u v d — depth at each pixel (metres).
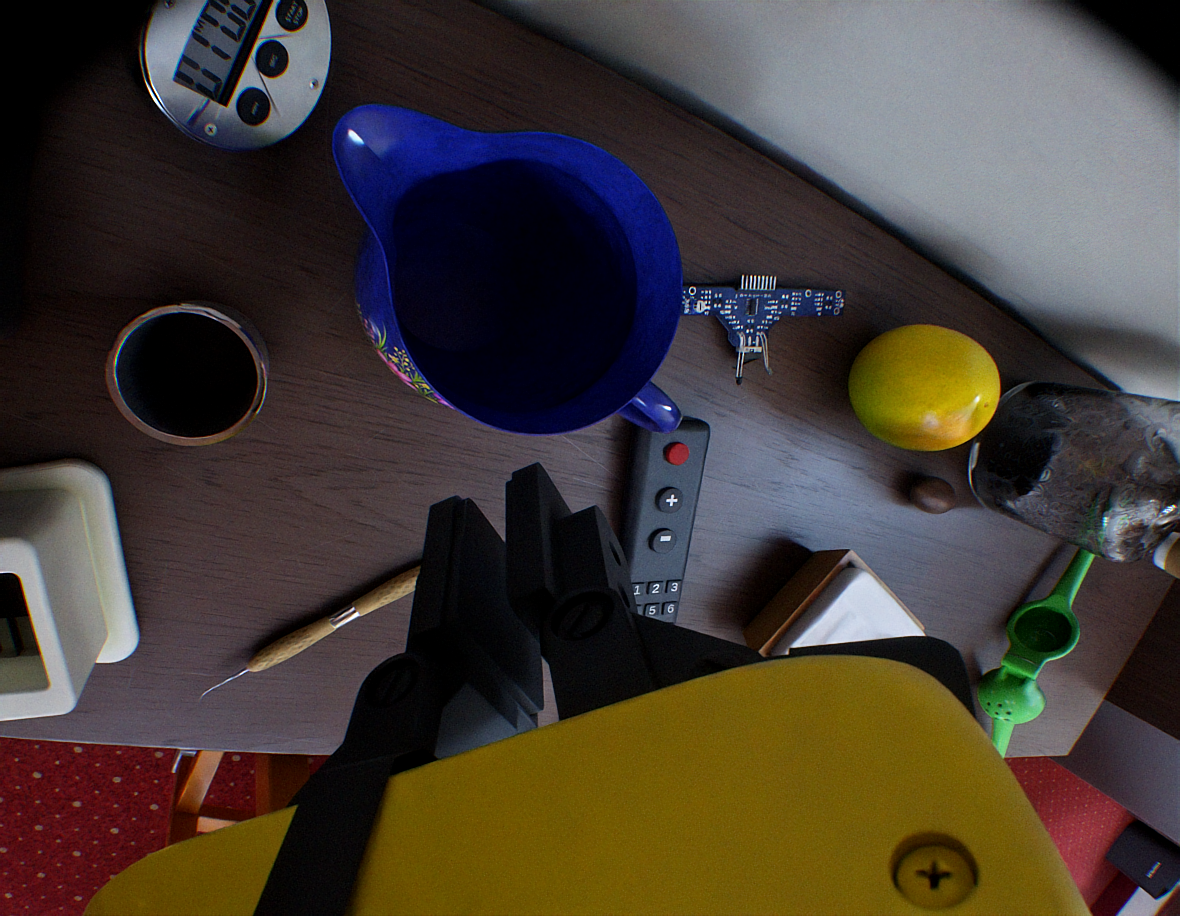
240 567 0.313
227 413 0.248
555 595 0.099
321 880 0.056
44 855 0.873
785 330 0.379
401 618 0.359
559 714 0.081
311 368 0.289
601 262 0.268
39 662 0.247
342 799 0.063
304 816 0.064
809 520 0.451
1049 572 0.607
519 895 0.050
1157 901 3.036
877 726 0.050
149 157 0.228
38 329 0.237
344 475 0.315
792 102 0.282
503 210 0.277
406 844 0.058
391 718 0.092
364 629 0.353
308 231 0.264
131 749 0.868
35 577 0.214
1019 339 0.460
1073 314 0.421
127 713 0.318
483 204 0.274
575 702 0.082
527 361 0.304
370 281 0.209
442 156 0.180
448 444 0.329
